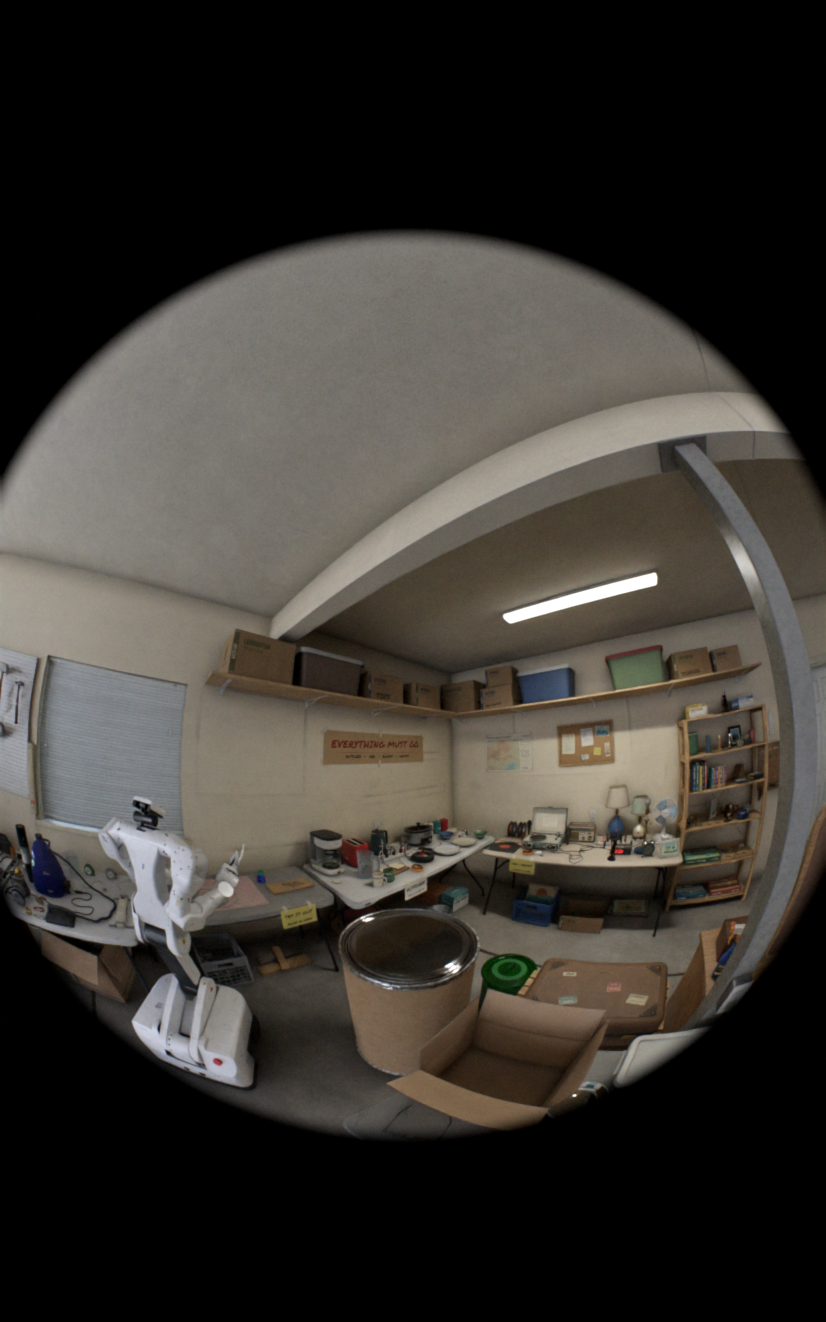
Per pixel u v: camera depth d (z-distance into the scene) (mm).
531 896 2066
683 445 306
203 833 1432
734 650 1263
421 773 3146
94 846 773
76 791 804
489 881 2828
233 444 633
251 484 850
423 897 2456
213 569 1371
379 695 2430
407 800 2917
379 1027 503
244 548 1248
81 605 931
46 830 480
